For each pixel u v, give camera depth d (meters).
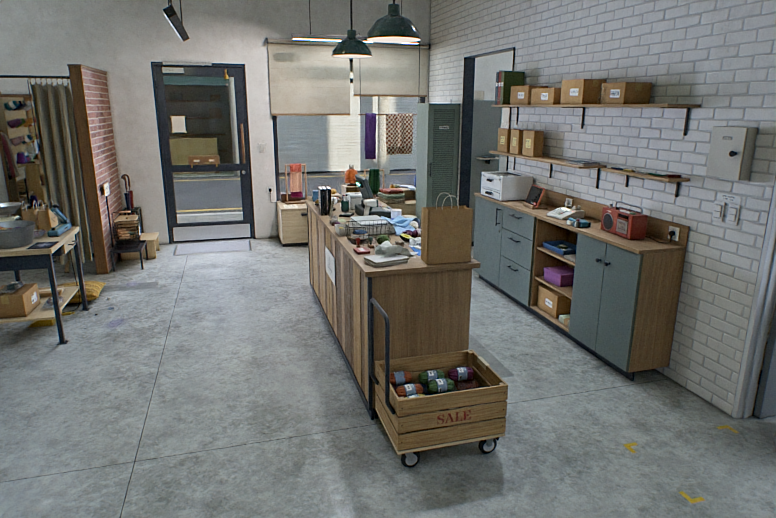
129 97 6.639
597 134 4.220
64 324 4.525
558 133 4.712
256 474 2.693
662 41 3.535
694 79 3.314
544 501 2.517
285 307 4.929
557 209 4.394
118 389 3.493
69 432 3.031
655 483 2.641
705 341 3.366
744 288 3.080
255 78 6.975
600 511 2.456
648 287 3.445
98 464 2.762
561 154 4.691
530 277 4.664
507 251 5.018
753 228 3.001
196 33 6.666
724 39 3.097
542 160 4.536
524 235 4.703
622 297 3.552
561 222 4.160
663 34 3.520
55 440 2.958
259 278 5.756
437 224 2.995
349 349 3.605
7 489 2.580
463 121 6.615
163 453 2.852
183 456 2.828
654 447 2.921
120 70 6.542
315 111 7.250
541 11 4.841
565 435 3.024
